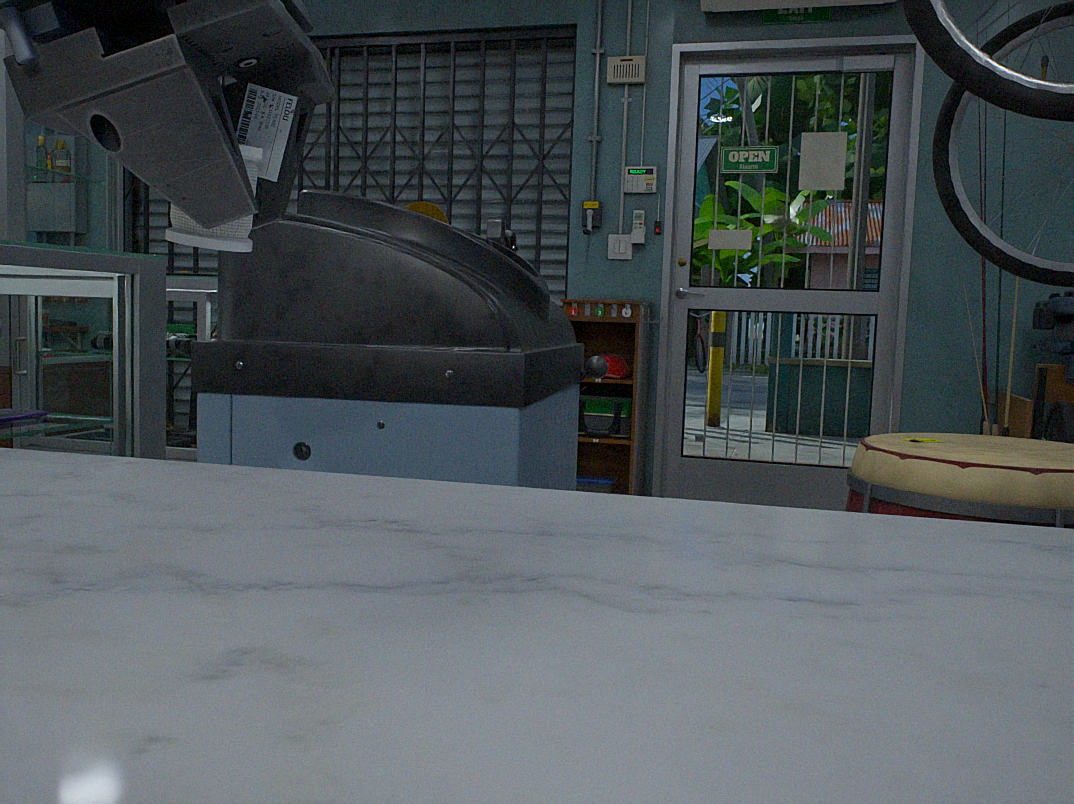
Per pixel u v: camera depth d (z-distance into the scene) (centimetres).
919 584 50.5
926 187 427.9
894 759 30.0
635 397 434.1
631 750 30.0
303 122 33.1
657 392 466.1
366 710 32.3
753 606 45.6
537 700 33.7
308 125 33.6
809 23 435.5
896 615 45.0
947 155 238.3
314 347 114.7
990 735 32.0
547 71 490.5
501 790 27.2
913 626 43.4
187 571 48.3
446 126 492.3
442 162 508.9
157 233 557.8
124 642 38.0
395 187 515.5
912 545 59.4
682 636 41.0
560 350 135.8
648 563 52.9
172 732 30.2
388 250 113.8
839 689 35.6
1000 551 58.6
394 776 27.8
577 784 27.7
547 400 130.0
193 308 537.8
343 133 506.7
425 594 45.7
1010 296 422.3
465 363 111.6
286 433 116.5
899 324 434.9
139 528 57.0
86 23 27.6
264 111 31.5
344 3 493.6
